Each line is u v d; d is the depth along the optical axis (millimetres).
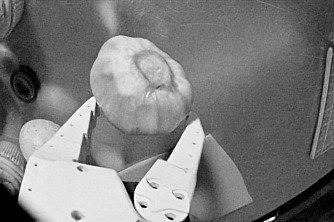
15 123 180
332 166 353
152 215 55
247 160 271
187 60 221
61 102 193
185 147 107
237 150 262
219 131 247
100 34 195
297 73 262
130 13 199
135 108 101
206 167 251
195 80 227
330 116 288
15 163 157
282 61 252
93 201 51
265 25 237
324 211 1423
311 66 267
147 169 230
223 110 243
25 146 140
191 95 120
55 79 188
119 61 112
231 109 245
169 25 210
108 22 195
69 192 50
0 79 169
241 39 232
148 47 128
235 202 285
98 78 107
